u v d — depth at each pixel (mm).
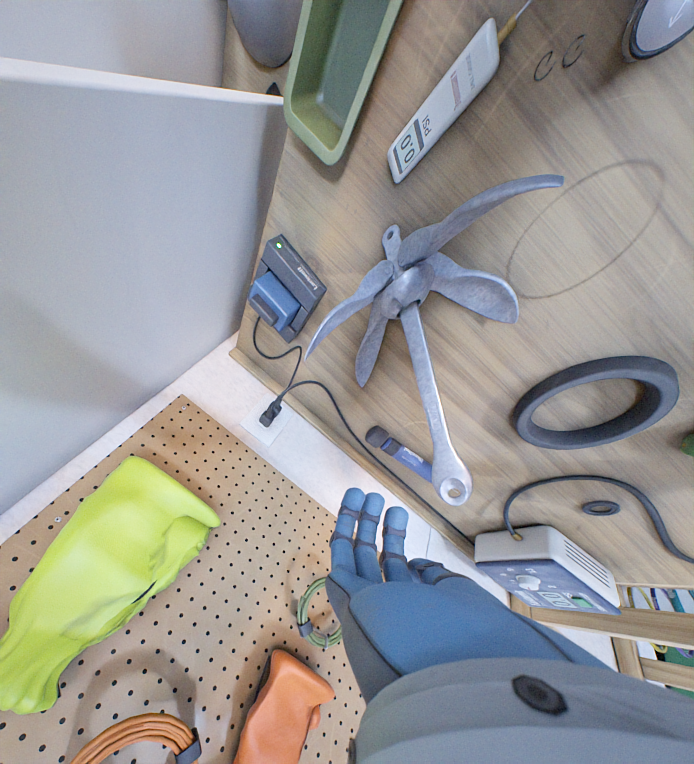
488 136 215
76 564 261
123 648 290
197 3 418
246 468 438
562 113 192
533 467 402
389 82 220
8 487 284
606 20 164
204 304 392
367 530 151
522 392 336
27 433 261
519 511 477
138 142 187
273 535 414
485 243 259
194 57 460
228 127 241
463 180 237
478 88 194
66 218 178
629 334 254
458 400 386
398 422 471
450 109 206
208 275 356
